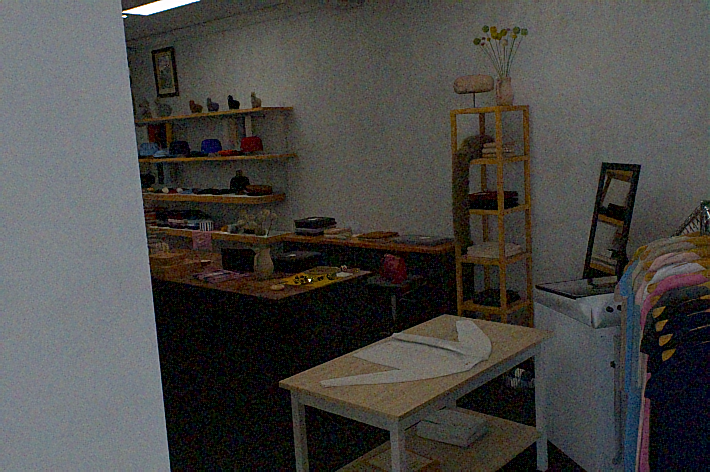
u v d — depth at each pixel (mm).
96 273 307
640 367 2672
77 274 300
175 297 5106
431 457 3453
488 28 4929
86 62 298
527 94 5148
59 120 291
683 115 4460
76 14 294
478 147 5009
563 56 4924
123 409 320
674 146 4523
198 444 4268
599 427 3515
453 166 4933
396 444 2736
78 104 297
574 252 5089
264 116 7107
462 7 5401
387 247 5644
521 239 5361
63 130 292
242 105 7314
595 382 3485
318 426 4377
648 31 4525
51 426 296
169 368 5308
